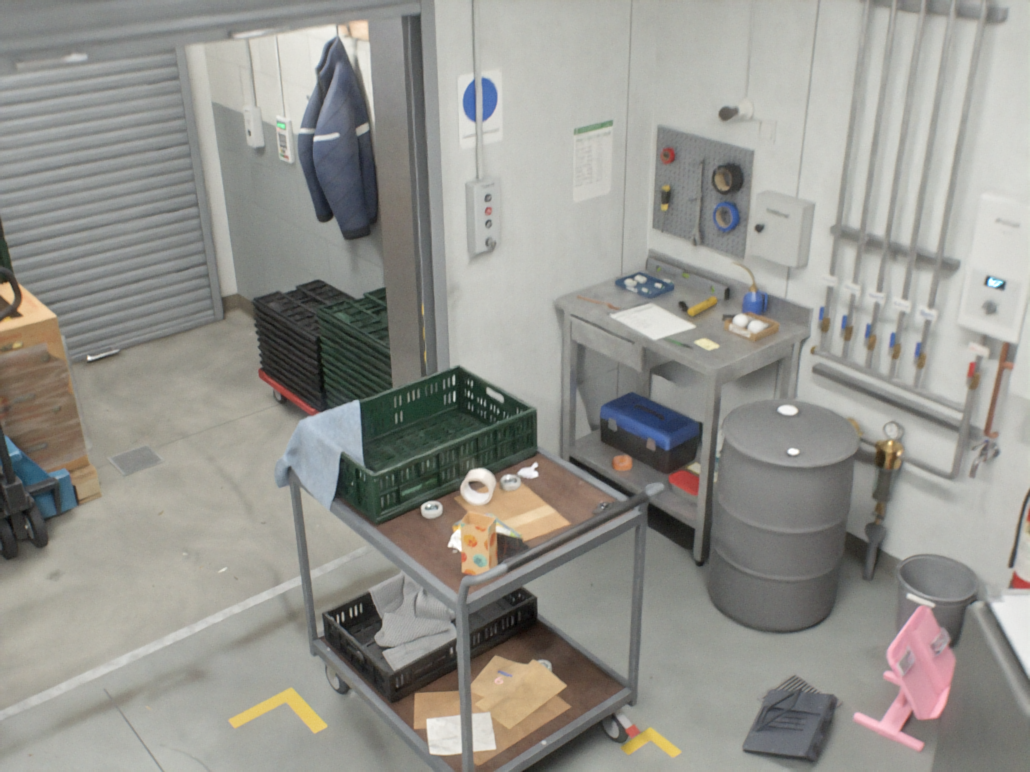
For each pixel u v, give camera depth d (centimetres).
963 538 401.0
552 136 424.1
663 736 360.5
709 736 360.3
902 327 385.2
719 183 430.6
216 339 634.5
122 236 603.9
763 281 437.0
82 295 601.0
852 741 357.7
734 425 392.8
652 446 462.1
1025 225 336.2
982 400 377.8
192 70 602.1
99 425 547.0
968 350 366.2
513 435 337.7
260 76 561.3
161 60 585.4
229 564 445.1
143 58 579.5
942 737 311.5
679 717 367.9
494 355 446.0
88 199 585.0
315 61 514.8
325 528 466.7
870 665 389.1
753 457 374.7
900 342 388.2
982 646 283.1
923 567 404.8
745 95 414.4
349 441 336.4
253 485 496.9
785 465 369.9
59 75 555.3
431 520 316.1
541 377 468.6
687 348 409.7
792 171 409.9
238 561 446.8
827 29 380.3
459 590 278.5
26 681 386.4
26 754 356.4
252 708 373.5
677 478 449.3
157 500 487.0
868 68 372.7
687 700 374.8
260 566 443.7
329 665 365.1
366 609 377.7
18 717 371.1
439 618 375.5
